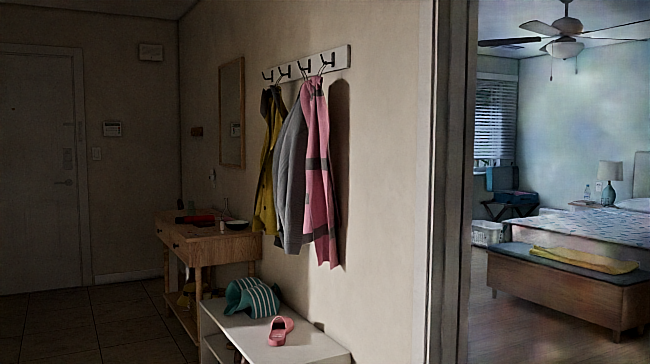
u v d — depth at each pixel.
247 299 2.457
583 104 5.993
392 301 1.799
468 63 1.598
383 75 1.788
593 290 3.344
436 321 1.633
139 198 4.618
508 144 6.750
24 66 4.086
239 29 3.134
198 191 4.226
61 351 3.103
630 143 5.511
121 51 4.429
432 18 1.529
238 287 2.591
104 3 4.022
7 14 3.994
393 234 1.777
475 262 5.388
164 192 4.721
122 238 4.578
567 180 6.232
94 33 4.312
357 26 1.925
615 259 3.521
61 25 4.186
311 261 2.370
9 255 4.152
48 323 3.566
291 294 2.595
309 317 2.416
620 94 5.585
